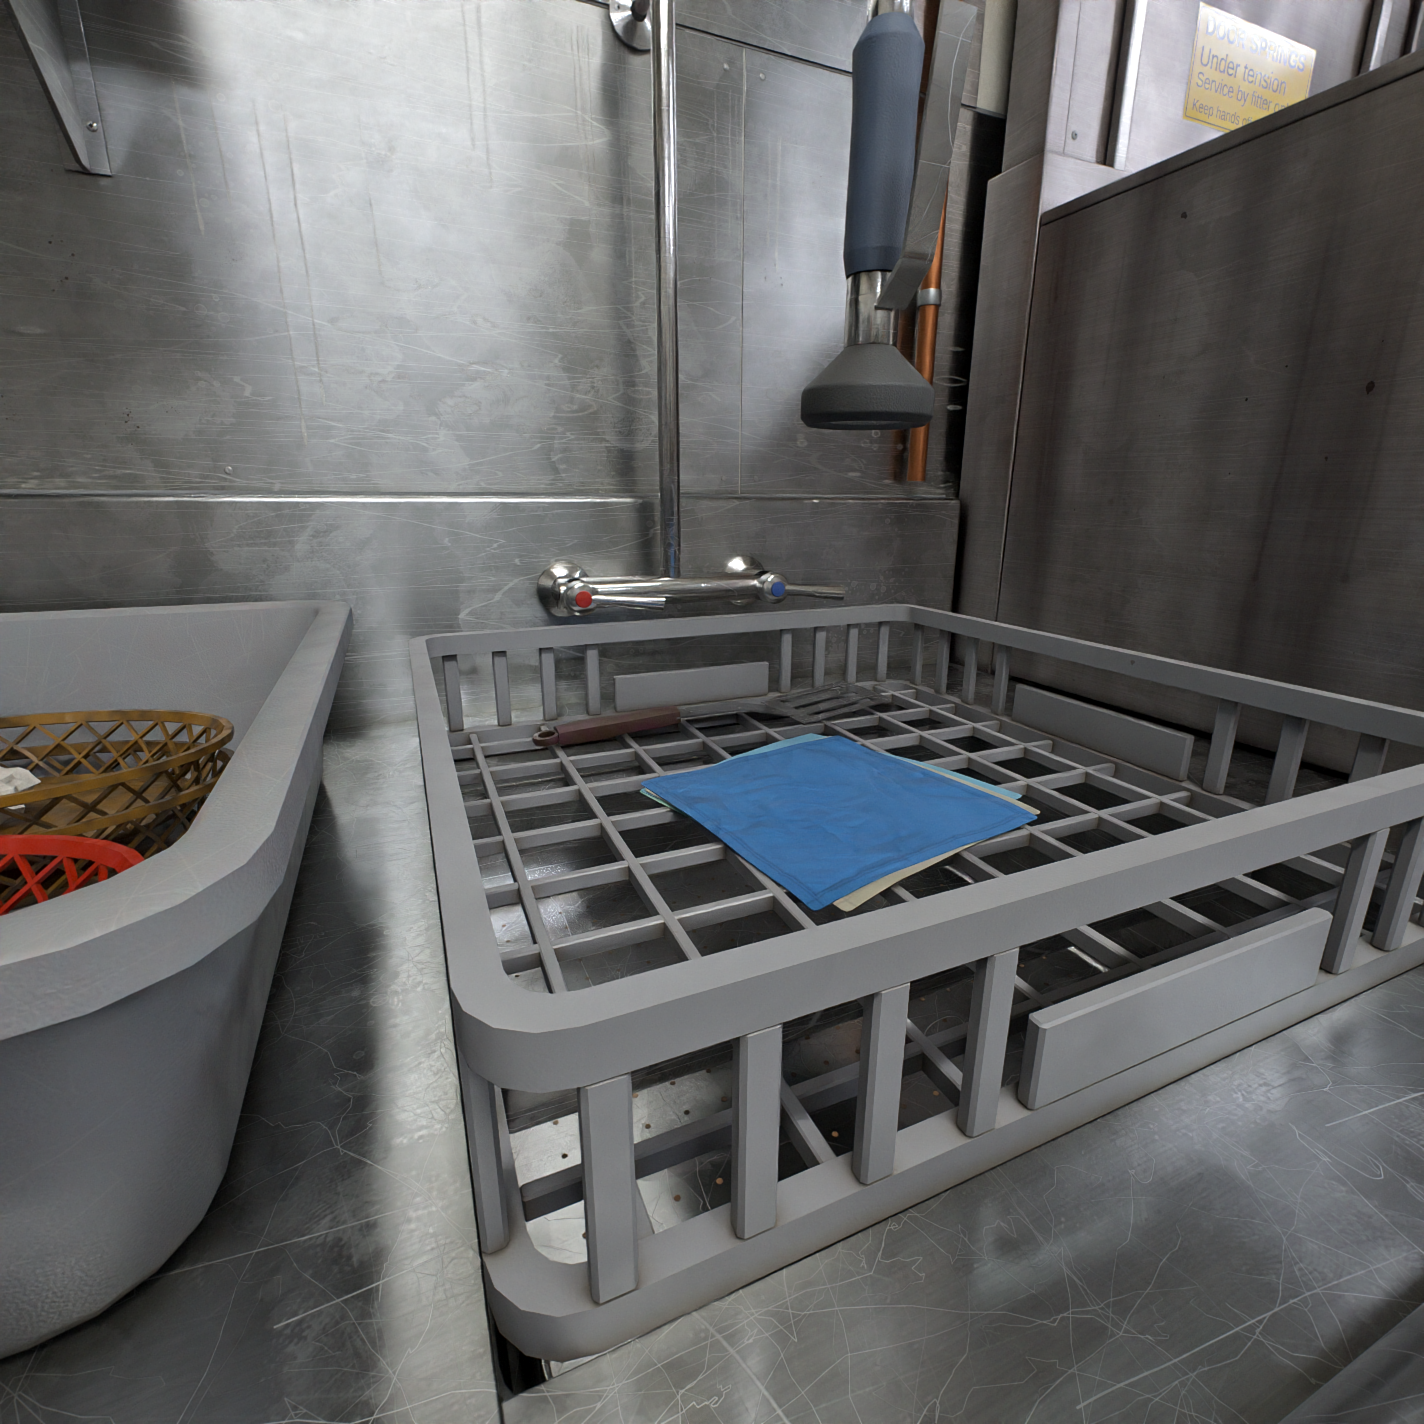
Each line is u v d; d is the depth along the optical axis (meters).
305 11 0.562
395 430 0.658
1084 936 0.339
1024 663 0.845
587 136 0.661
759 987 0.174
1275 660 0.600
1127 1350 0.185
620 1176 0.171
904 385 0.370
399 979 0.325
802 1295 0.197
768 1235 0.198
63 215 0.536
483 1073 0.162
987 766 0.551
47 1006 0.135
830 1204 0.206
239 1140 0.244
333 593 0.643
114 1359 0.182
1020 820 0.450
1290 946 0.281
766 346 0.780
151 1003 0.176
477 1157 0.182
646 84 0.670
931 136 0.332
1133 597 0.710
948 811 0.461
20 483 0.563
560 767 0.557
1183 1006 0.259
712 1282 0.194
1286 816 0.261
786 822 0.442
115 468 0.584
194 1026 0.193
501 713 0.625
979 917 0.201
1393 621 0.525
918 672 0.767
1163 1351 0.185
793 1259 0.206
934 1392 0.176
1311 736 0.581
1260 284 0.580
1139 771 0.536
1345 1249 0.210
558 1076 0.158
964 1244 0.211
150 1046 0.179
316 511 0.622
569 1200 0.216
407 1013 0.304
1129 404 0.692
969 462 0.890
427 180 0.621
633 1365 0.181
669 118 0.612
